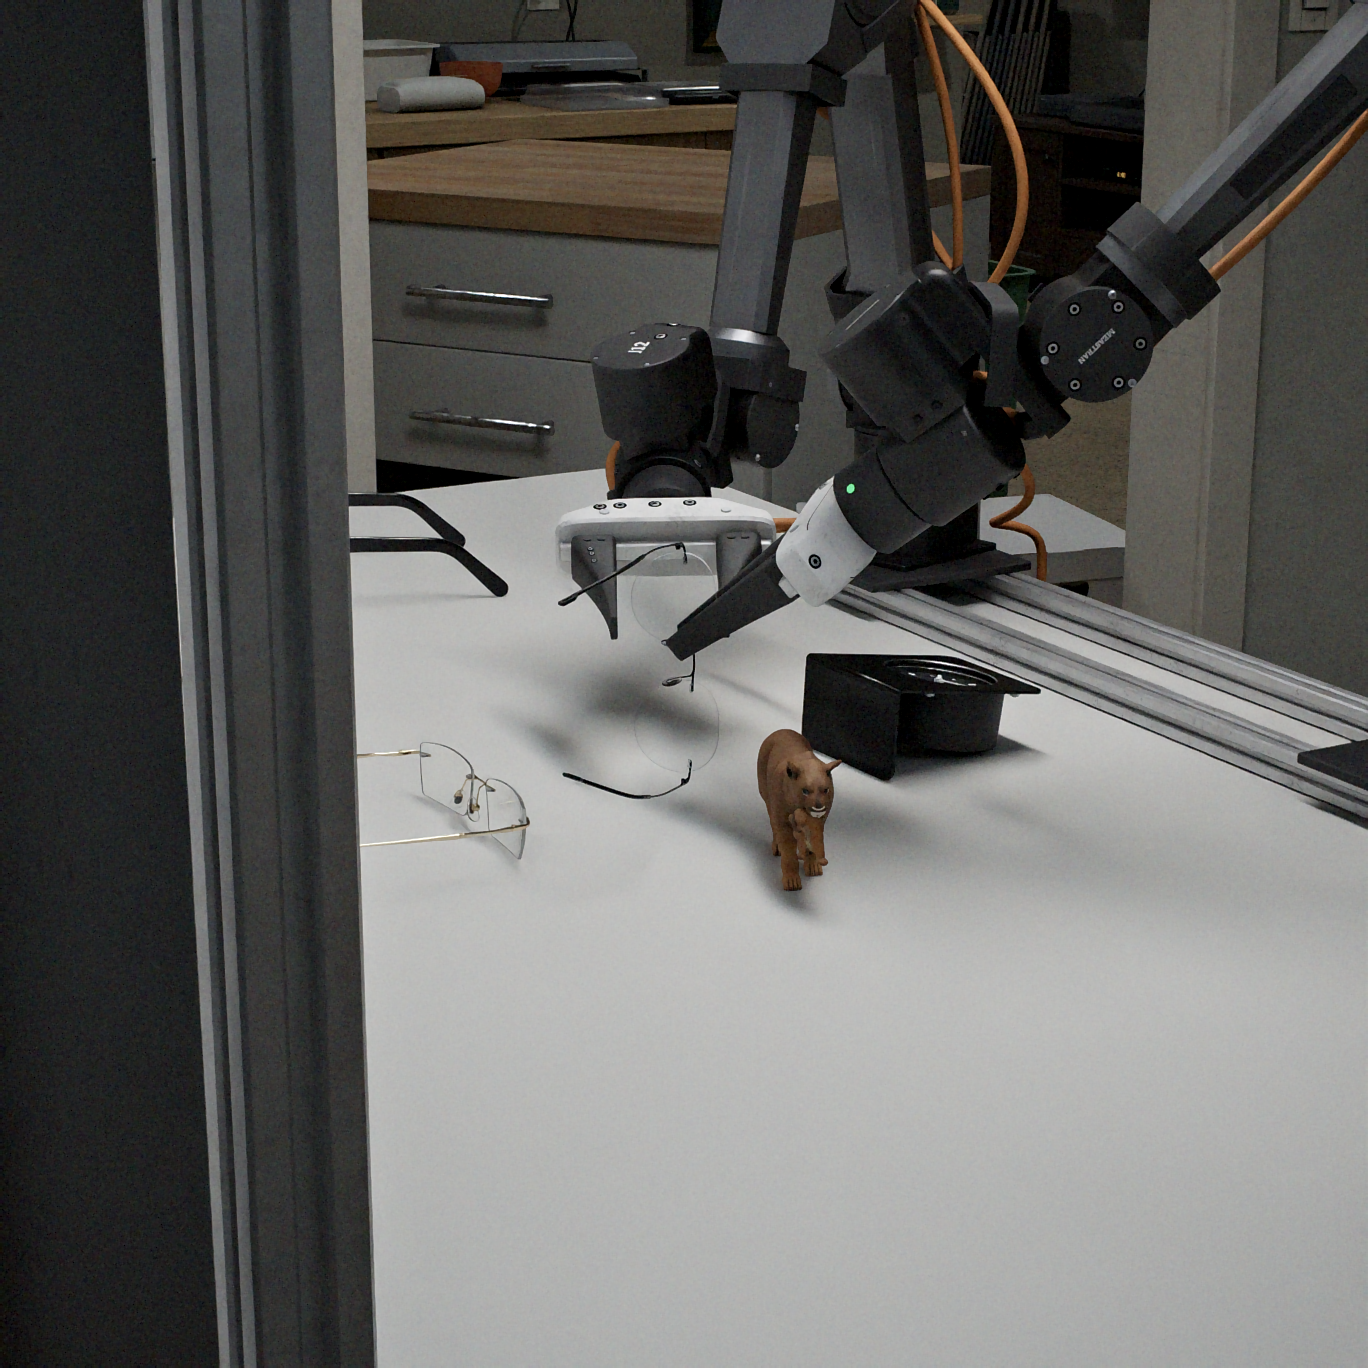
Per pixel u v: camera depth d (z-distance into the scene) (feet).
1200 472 10.475
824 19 5.387
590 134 16.217
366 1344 2.150
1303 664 10.969
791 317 10.971
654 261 10.966
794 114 5.440
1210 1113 3.612
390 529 6.775
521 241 11.260
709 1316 3.107
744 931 4.226
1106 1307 3.127
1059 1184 3.418
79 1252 2.238
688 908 4.319
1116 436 22.015
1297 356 10.565
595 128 16.222
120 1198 2.177
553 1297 3.147
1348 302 10.619
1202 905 4.333
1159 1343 3.051
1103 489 20.150
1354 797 4.749
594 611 6.034
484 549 6.578
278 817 2.005
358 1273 2.131
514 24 18.021
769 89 5.437
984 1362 3.012
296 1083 2.089
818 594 4.485
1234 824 4.699
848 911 4.307
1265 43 10.058
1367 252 10.603
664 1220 3.326
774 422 5.508
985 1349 3.038
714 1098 3.655
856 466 4.565
